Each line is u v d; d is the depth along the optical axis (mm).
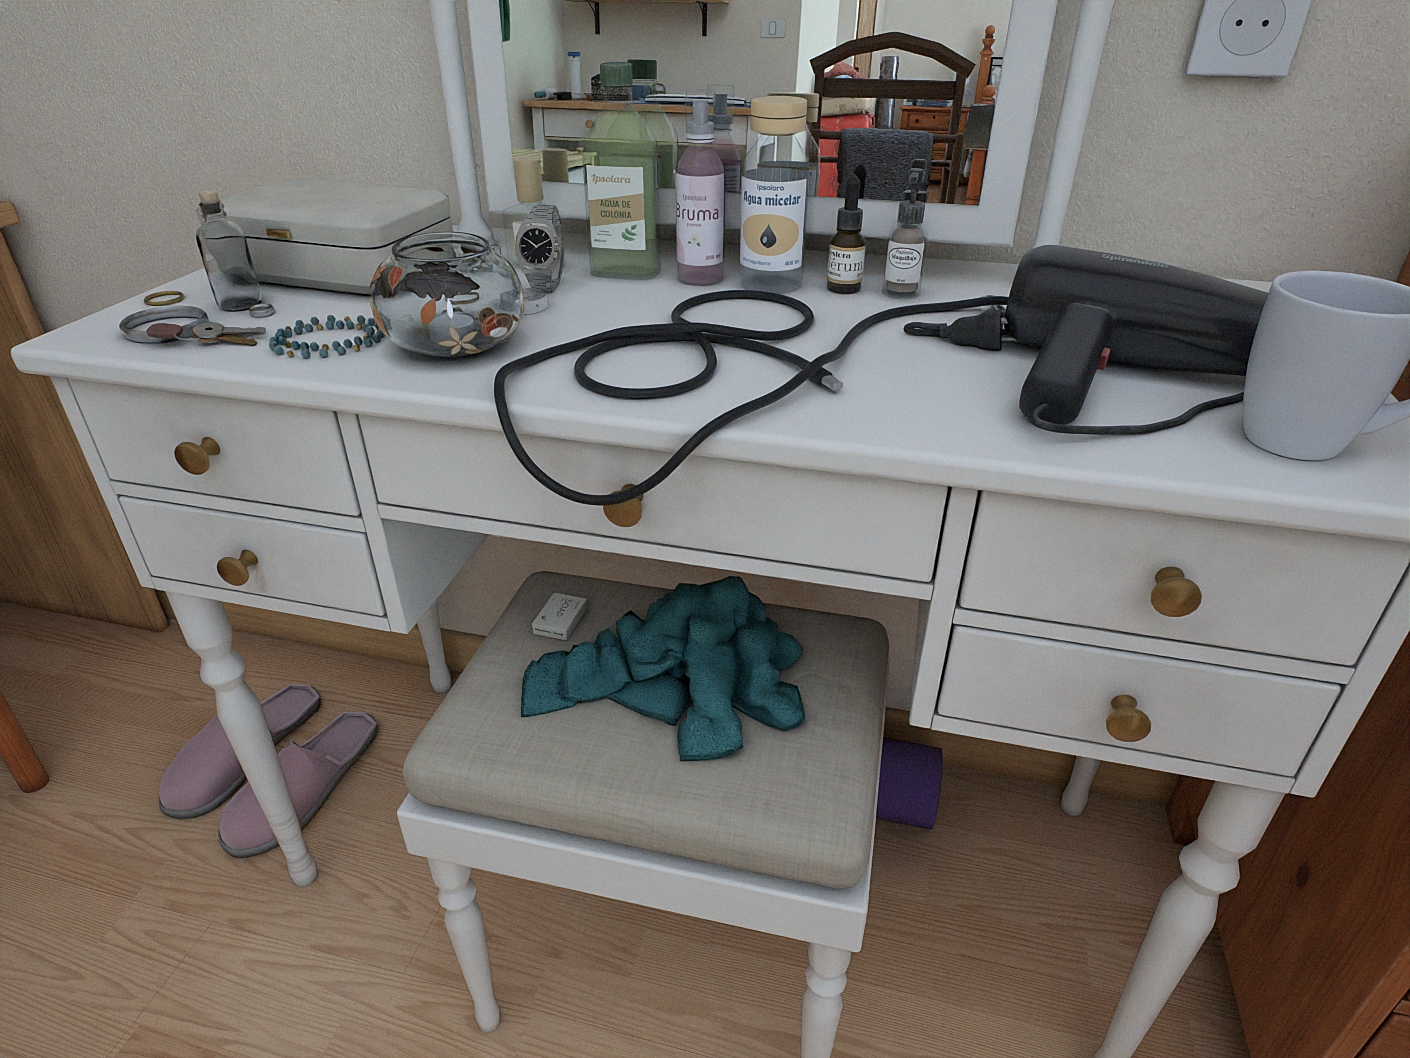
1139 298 648
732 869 740
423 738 788
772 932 752
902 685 1293
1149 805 1274
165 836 1235
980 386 664
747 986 1053
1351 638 585
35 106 1144
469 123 919
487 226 977
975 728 711
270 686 1486
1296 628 591
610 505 647
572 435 637
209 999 1043
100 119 1130
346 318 779
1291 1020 847
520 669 859
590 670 837
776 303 821
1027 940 1101
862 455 587
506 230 1037
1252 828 701
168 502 815
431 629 1398
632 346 733
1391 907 718
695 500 659
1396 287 544
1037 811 1265
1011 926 1117
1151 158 860
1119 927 1115
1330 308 509
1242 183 852
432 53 981
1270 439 568
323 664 1531
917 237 802
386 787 1306
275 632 1577
